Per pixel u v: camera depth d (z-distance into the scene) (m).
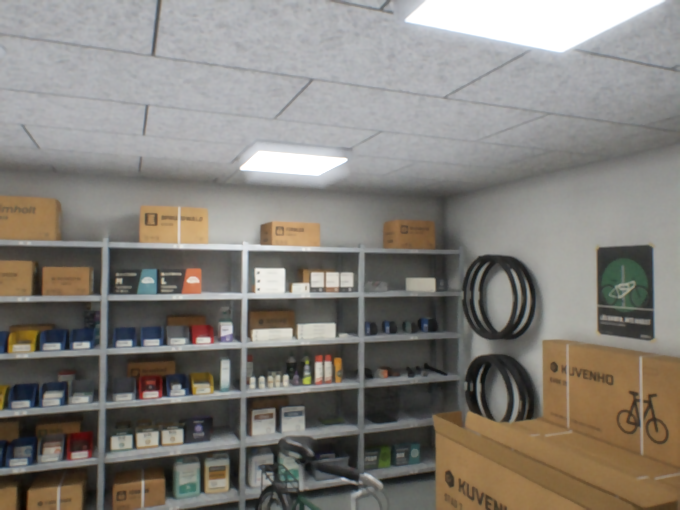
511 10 1.409
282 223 4.287
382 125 2.766
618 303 3.460
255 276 4.249
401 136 2.989
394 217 5.211
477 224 4.876
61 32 1.703
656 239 3.221
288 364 4.518
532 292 4.084
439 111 2.520
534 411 4.156
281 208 4.796
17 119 2.692
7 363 3.987
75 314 4.163
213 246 4.058
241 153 3.459
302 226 4.353
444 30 1.524
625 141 3.076
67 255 4.155
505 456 2.821
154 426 3.991
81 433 3.923
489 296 4.697
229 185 4.632
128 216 4.325
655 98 2.316
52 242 3.661
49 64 1.968
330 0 1.496
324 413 4.888
